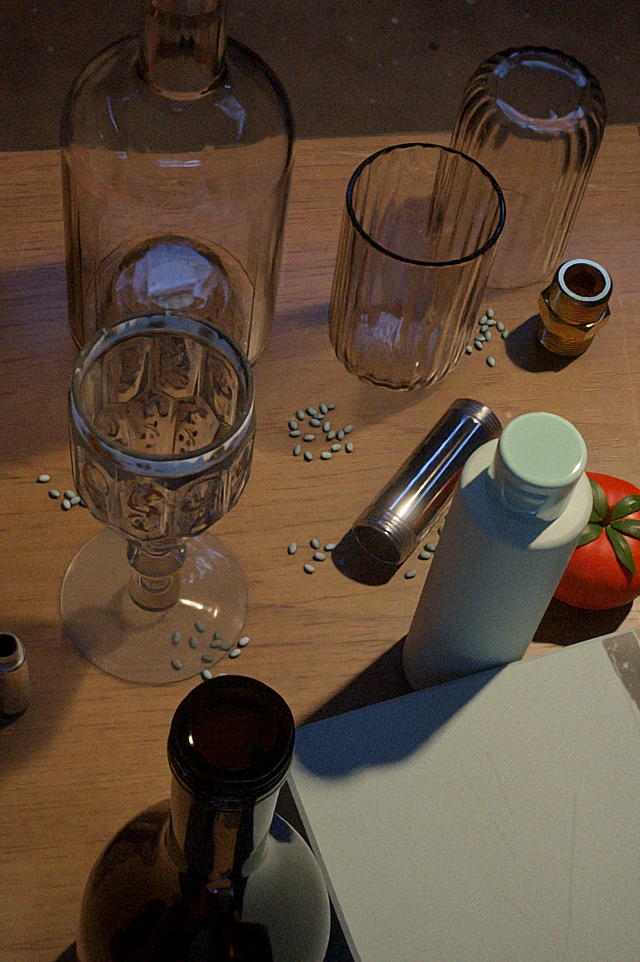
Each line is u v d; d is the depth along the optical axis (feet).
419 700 2.093
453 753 2.061
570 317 2.503
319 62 6.192
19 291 2.557
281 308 2.586
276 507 2.405
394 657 2.301
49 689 2.231
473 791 2.038
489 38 6.336
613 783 2.063
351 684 2.275
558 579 1.991
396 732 2.068
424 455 2.374
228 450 1.857
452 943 1.941
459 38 6.321
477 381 2.550
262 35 6.236
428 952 1.933
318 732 2.059
